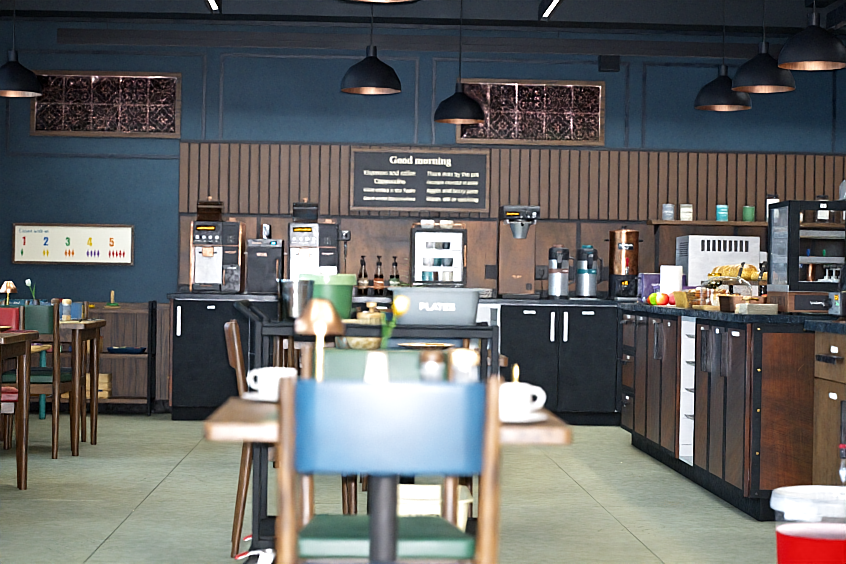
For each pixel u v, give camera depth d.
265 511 5.890
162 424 11.595
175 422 11.772
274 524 5.767
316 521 3.921
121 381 12.547
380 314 5.782
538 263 12.673
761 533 6.943
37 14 11.468
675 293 9.264
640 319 10.029
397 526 3.523
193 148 12.554
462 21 11.522
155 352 12.527
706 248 10.301
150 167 12.555
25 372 7.946
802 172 12.745
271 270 12.089
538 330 11.996
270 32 11.883
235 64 12.580
